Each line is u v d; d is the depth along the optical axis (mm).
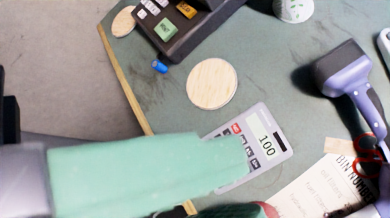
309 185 287
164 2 396
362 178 252
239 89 364
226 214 53
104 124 1062
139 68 474
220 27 403
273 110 333
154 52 463
